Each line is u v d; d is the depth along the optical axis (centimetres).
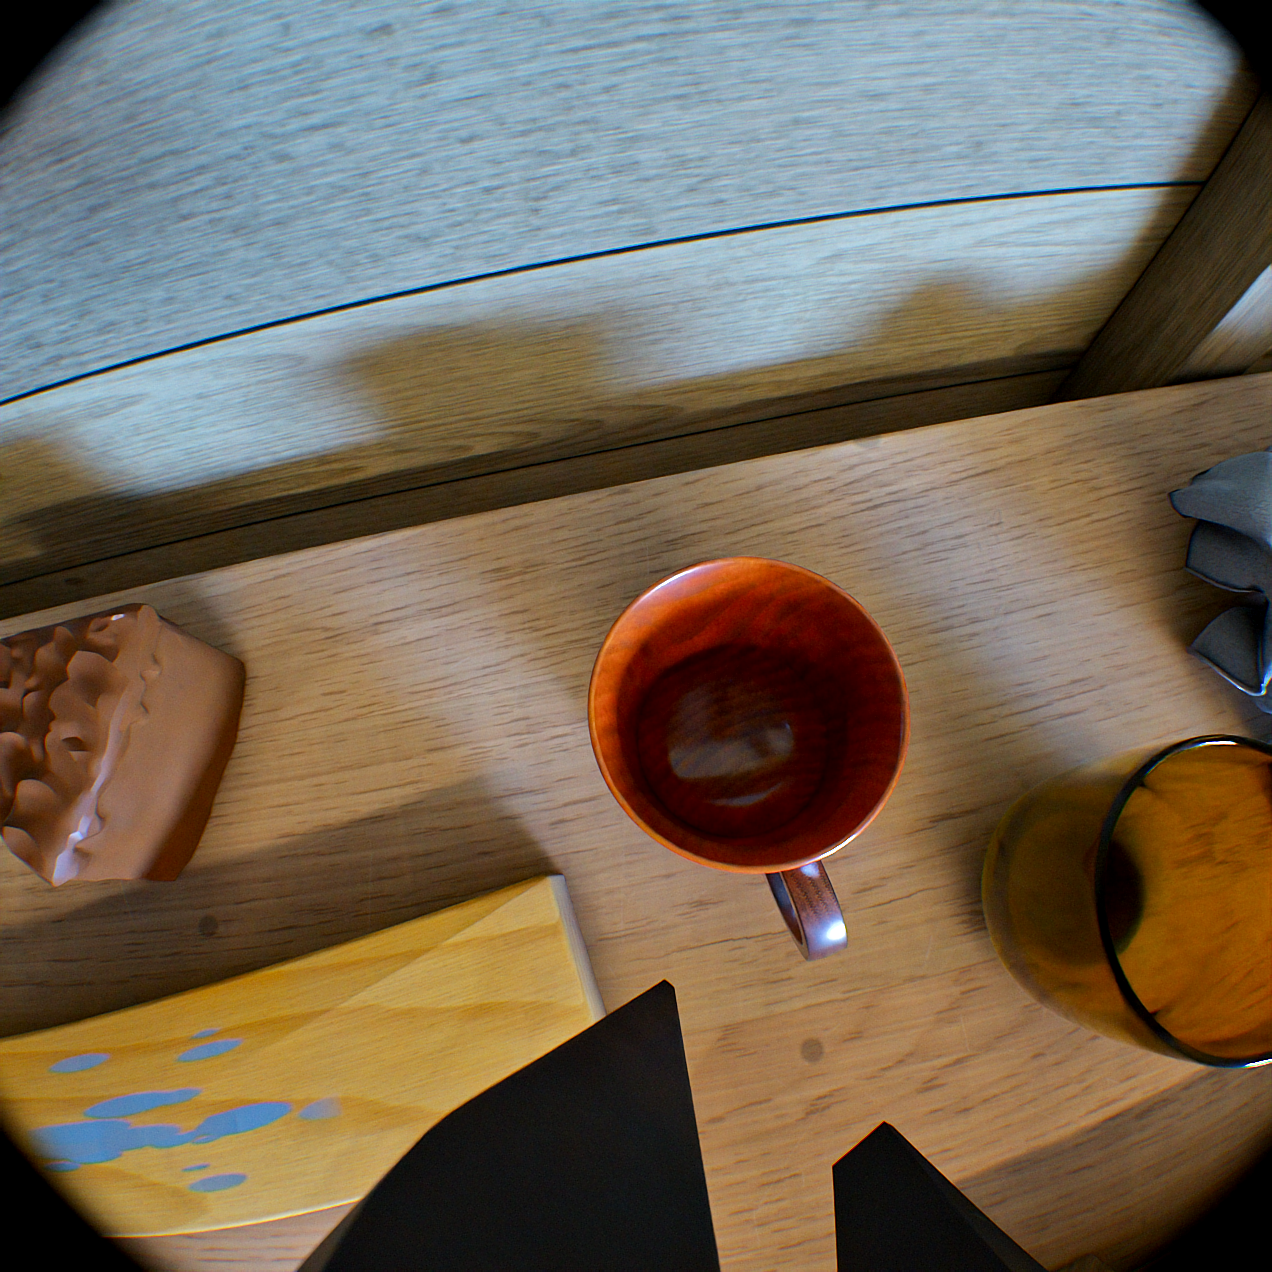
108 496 30.1
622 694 19.5
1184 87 20.4
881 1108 20.7
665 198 22.4
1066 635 25.5
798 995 22.0
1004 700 24.9
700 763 23.5
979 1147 20.2
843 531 27.2
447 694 25.7
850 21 17.7
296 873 23.8
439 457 33.1
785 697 23.7
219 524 34.2
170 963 22.8
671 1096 5.4
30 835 17.8
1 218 17.0
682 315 27.7
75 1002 22.3
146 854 21.5
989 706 24.8
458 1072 18.8
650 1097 5.1
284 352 25.0
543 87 18.2
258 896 23.5
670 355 29.7
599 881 23.4
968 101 20.6
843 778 19.5
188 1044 19.1
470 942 19.9
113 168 17.0
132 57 14.4
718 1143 20.6
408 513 37.1
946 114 21.0
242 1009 19.4
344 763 25.0
